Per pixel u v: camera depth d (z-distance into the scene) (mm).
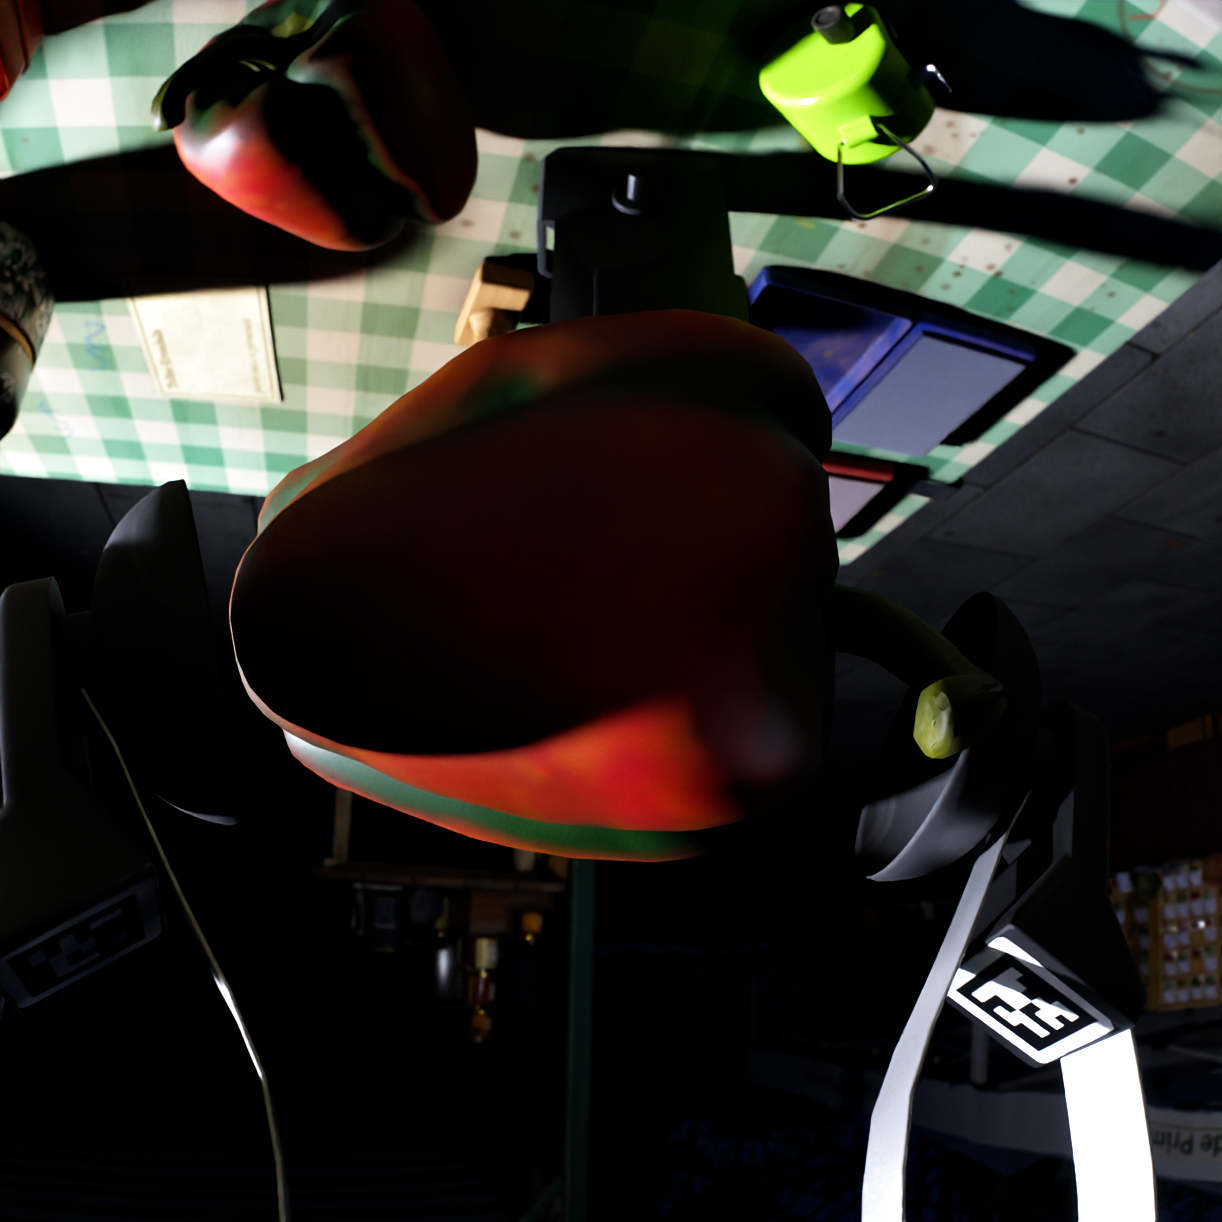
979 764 97
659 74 261
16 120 258
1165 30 205
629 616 93
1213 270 1199
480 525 101
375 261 354
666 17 239
